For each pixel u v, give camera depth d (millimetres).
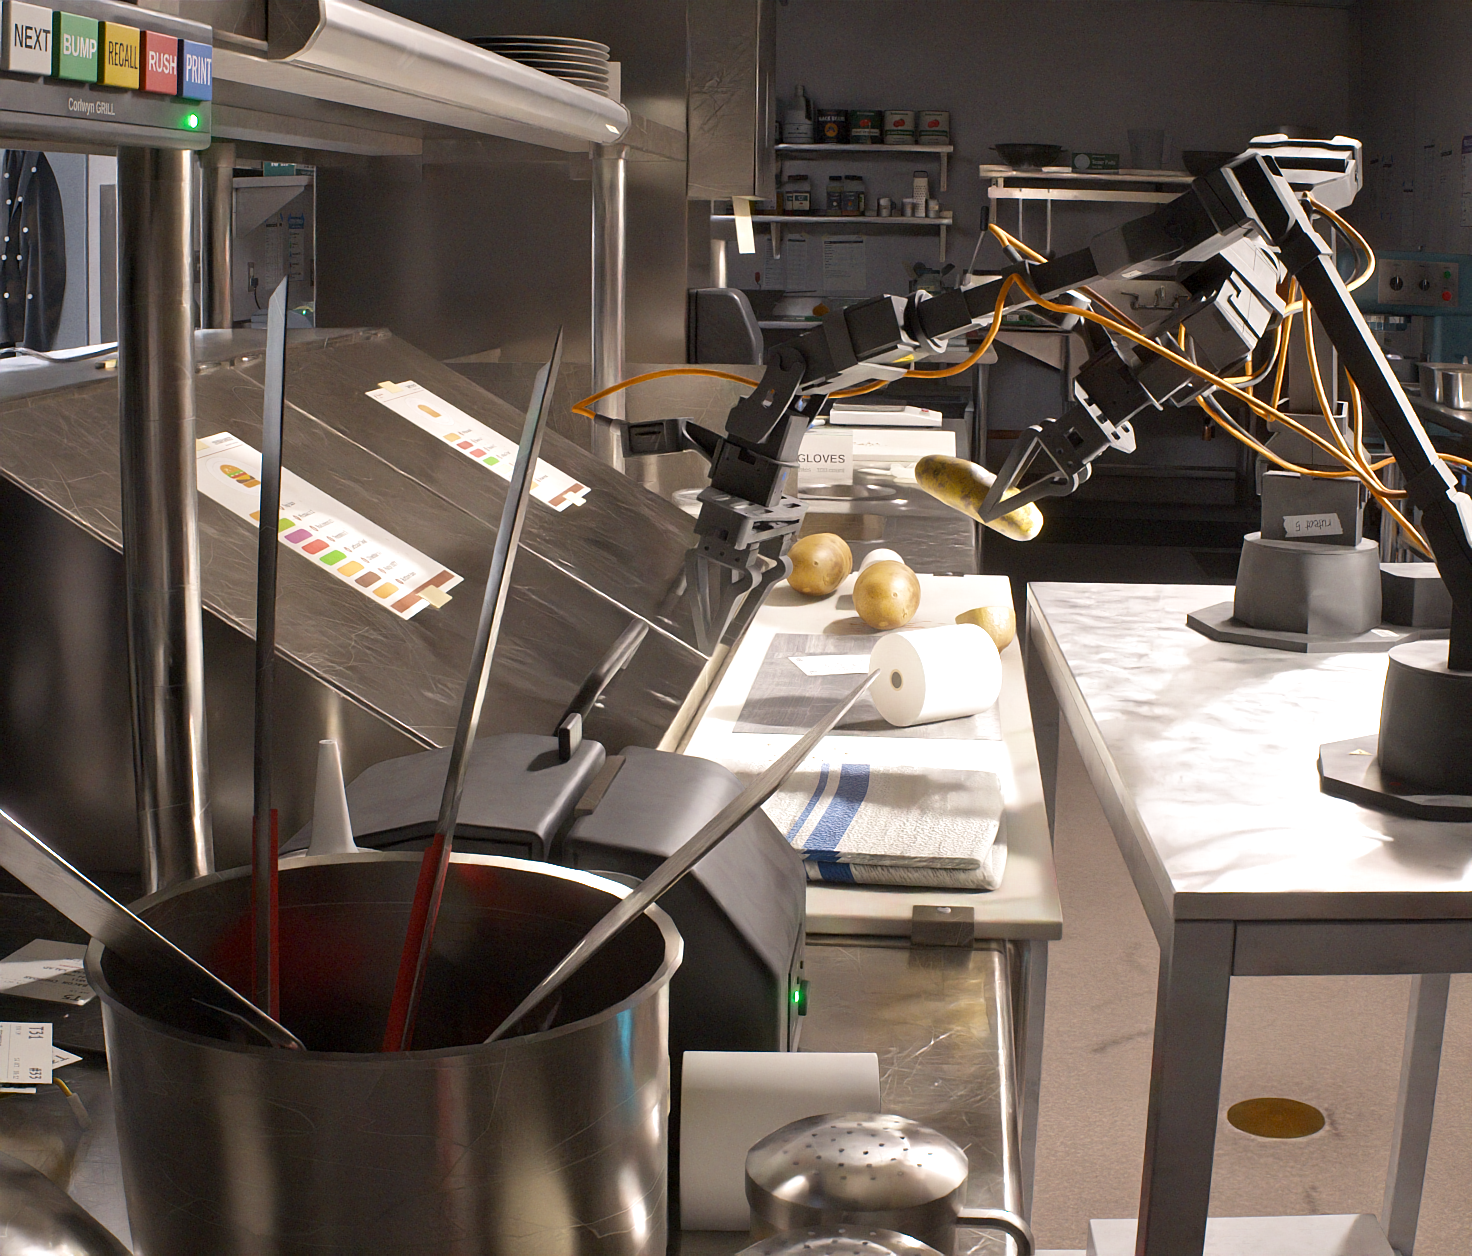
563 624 1591
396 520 1594
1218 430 10315
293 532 1417
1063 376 9883
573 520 1932
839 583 2153
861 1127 669
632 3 2865
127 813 1221
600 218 2409
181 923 610
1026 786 1415
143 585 1031
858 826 1230
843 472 3321
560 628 1576
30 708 1216
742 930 835
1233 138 10047
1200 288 1444
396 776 952
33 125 747
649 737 1450
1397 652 1300
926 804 1273
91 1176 813
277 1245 503
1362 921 1074
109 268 6223
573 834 837
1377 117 9248
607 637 1627
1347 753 1331
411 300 2972
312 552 1400
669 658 1673
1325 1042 3310
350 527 1505
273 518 647
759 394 1449
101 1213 780
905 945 1131
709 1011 837
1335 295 1268
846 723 1593
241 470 1480
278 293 679
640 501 2187
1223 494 10360
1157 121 10071
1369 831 1182
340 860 647
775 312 10386
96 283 6239
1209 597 1980
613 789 907
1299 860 1127
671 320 2941
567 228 2932
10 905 1157
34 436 1287
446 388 2164
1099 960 3732
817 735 516
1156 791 1275
